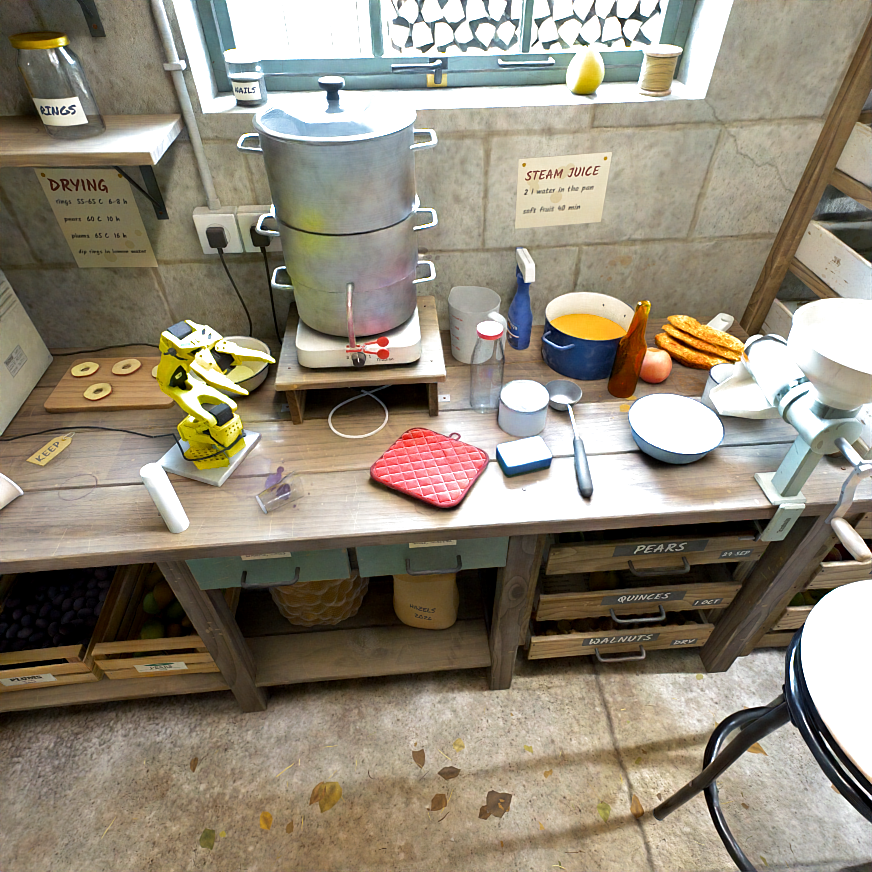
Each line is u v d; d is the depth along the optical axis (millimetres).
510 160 1236
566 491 1085
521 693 1606
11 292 1240
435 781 1452
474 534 1043
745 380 1133
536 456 1107
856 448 1234
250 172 1210
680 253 1420
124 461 1148
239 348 936
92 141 1004
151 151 974
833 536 1286
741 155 1273
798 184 1329
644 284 1471
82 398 1264
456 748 1504
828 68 1173
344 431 1208
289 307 1344
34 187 1199
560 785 1445
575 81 1191
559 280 1442
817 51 1151
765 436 1191
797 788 1444
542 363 1379
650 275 1455
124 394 1274
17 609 1549
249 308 1424
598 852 1348
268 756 1496
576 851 1349
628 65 1281
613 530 1271
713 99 1191
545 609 1369
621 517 1045
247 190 1234
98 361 1362
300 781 1454
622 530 1259
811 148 1277
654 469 1125
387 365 1174
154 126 1067
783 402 990
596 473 1118
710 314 1551
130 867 1336
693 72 1227
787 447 1168
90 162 974
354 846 1357
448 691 1611
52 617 1535
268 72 1224
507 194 1285
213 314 1427
